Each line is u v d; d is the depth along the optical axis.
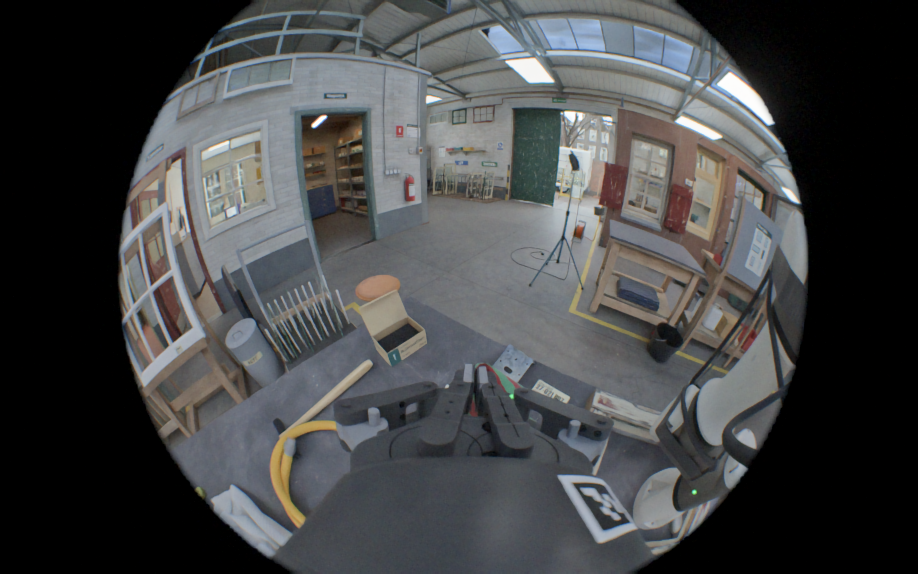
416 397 0.093
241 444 0.143
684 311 1.399
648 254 1.312
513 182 6.564
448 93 5.063
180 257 1.131
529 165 5.984
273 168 1.627
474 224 4.122
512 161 6.148
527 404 0.093
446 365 0.415
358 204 5.480
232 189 1.277
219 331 1.208
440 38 2.592
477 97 5.450
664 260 1.224
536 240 3.463
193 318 0.455
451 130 6.623
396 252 2.937
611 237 1.437
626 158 2.470
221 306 1.411
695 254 2.161
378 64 1.964
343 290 2.087
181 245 1.120
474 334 0.495
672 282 2.317
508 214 4.944
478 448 0.057
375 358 0.417
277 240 1.997
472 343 0.470
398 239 3.383
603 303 1.737
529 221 4.490
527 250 3.076
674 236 2.381
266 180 1.601
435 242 3.266
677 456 0.084
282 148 1.612
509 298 2.046
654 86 1.934
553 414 0.079
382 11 1.480
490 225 4.094
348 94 1.933
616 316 1.756
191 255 1.460
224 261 1.396
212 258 1.232
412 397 0.091
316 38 1.693
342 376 0.364
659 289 1.707
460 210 5.149
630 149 2.351
